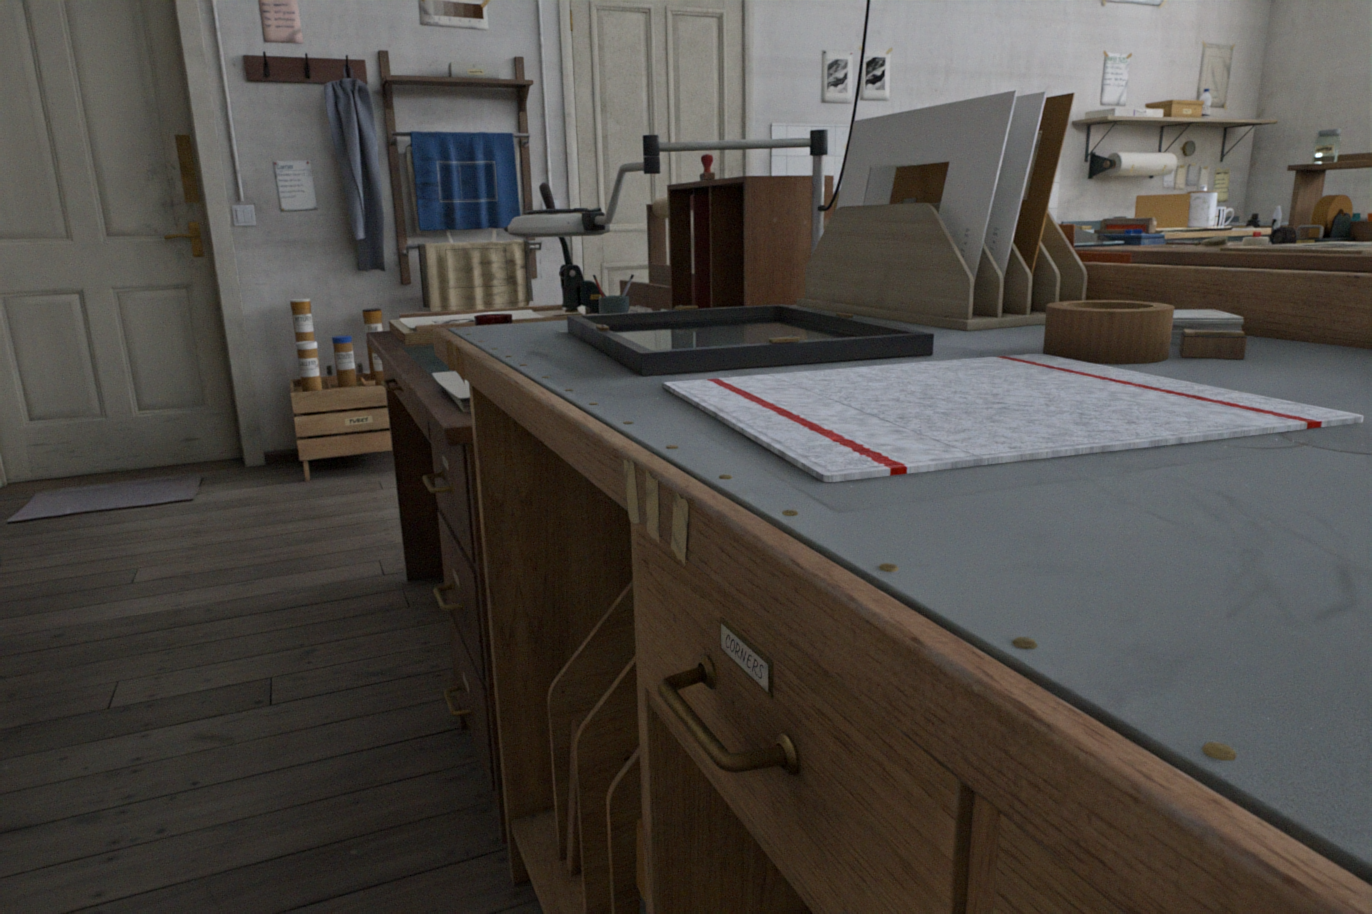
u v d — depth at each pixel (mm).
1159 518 413
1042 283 1150
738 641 518
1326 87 5654
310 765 1814
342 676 2170
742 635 514
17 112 3640
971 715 279
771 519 429
